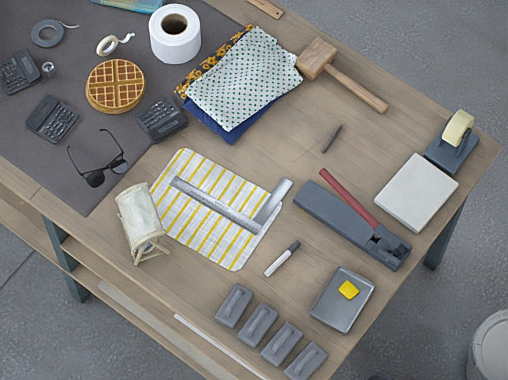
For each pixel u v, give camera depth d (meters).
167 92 3.449
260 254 3.223
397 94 3.456
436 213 3.284
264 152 3.364
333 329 3.127
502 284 4.153
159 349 4.033
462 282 4.155
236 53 3.476
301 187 3.316
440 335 4.065
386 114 3.425
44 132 3.370
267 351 3.071
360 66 3.498
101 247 3.227
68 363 4.006
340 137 3.389
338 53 3.518
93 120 3.405
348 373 4.001
